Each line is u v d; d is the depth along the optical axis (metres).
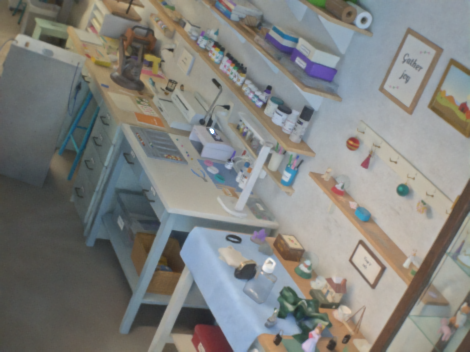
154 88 4.590
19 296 3.437
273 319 2.659
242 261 2.992
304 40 3.304
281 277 3.056
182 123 4.113
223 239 3.152
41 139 4.348
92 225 4.075
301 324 2.694
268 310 2.773
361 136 3.115
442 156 2.713
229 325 2.750
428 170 2.765
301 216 3.414
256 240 3.238
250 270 2.897
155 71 4.869
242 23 3.892
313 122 3.456
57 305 3.507
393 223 2.883
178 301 3.256
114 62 4.769
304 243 3.359
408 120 2.905
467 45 2.683
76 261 3.925
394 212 2.889
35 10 6.816
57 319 3.409
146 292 3.539
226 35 4.342
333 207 3.205
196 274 3.032
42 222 4.129
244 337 2.653
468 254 2.160
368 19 3.145
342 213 3.165
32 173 4.435
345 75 3.305
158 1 5.043
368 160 3.005
